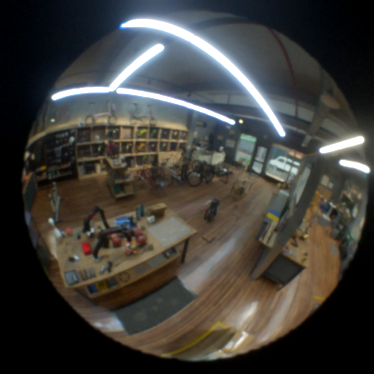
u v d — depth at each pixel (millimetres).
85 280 719
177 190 4788
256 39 857
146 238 1535
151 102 5274
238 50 1361
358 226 1365
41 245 943
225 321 1165
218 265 2221
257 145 8987
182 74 3159
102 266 944
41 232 1224
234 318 1207
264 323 990
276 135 7753
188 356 311
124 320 878
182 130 7391
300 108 2900
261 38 766
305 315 628
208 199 4594
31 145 1349
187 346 684
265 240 1890
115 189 3242
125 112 4636
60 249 825
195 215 3614
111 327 612
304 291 1381
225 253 2524
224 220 3620
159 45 1002
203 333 957
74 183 3581
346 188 3906
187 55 1950
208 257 2377
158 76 3400
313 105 1742
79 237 1132
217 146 11418
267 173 8747
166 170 6540
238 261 2348
